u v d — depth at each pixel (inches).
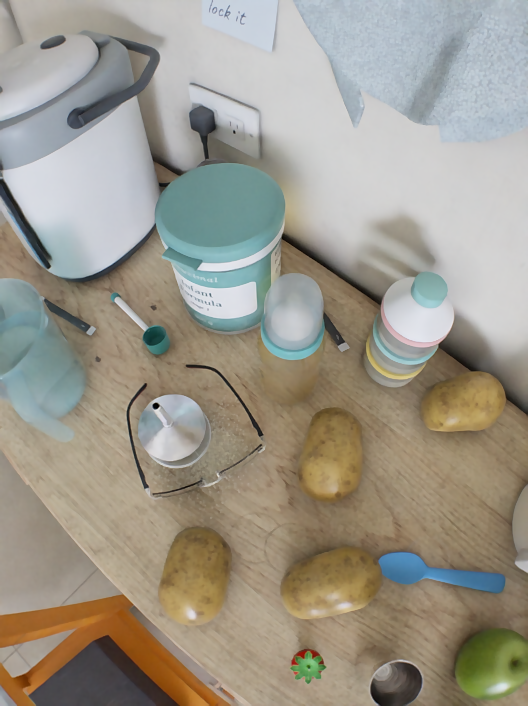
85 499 17.64
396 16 8.55
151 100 23.12
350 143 16.24
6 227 25.17
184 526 17.21
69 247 19.77
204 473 18.26
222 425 19.24
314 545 16.82
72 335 21.38
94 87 14.55
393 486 17.86
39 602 42.85
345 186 18.32
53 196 16.85
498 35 6.85
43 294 22.60
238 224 16.09
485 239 14.93
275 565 16.47
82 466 18.33
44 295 22.57
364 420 19.25
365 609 15.51
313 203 20.72
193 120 19.94
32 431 19.03
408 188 15.92
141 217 22.00
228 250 15.63
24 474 18.06
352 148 16.38
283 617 15.46
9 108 13.33
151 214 22.78
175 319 21.71
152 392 19.96
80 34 16.20
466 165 13.25
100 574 44.99
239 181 17.19
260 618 15.45
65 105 14.03
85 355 20.86
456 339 20.31
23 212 17.30
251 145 20.03
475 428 17.39
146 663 33.48
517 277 14.98
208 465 18.39
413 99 9.80
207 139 21.26
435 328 15.42
